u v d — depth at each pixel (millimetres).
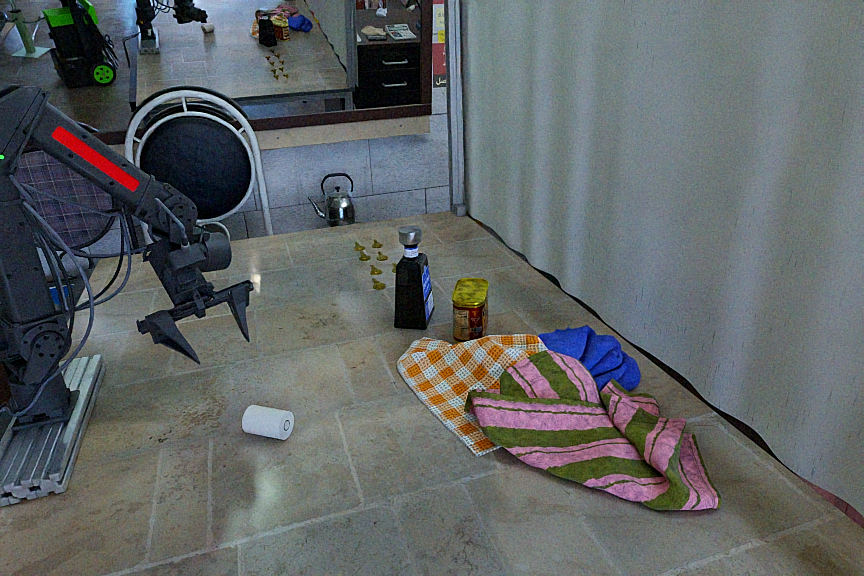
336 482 729
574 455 735
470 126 1544
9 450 770
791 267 685
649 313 951
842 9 578
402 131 2241
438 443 787
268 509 693
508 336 936
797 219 668
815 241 640
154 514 693
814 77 620
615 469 703
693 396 858
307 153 2219
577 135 1058
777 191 686
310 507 693
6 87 727
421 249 1432
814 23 610
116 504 710
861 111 568
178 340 834
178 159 1923
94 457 789
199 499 712
